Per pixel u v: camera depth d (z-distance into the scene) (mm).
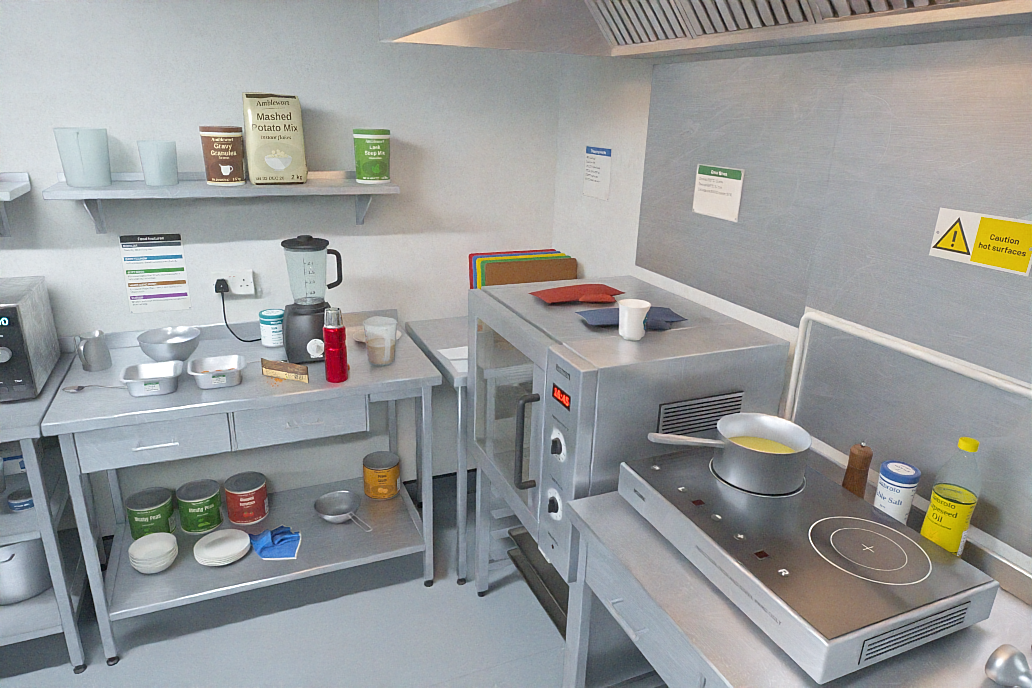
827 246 1674
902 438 1538
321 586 2627
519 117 2826
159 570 2348
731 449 1483
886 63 1479
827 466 1724
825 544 1304
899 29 1355
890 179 1499
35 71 2152
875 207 1540
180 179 2402
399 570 2732
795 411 1829
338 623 2443
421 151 2711
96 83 2224
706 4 1715
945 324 1417
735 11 1653
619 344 1714
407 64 2586
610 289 2148
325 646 2338
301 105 2486
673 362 1641
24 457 1931
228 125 2413
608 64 2496
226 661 2262
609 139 2542
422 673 2239
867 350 1599
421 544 2572
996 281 1314
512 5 2065
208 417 2102
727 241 2003
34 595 2238
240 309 2628
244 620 2443
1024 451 1299
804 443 1532
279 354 2477
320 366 2376
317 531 2630
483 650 2342
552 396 1698
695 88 2064
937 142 1393
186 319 2562
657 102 2245
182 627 2401
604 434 1627
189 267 2509
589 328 1832
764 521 1372
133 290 2458
